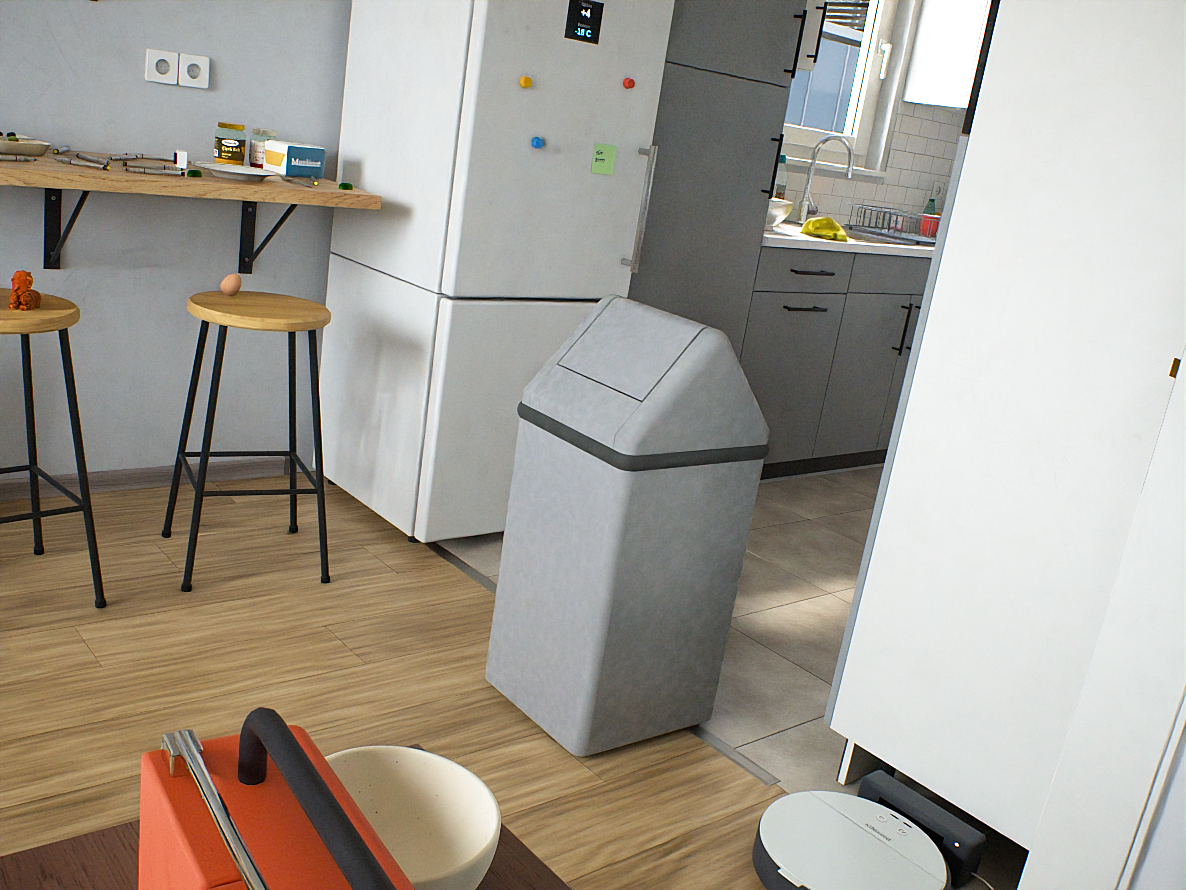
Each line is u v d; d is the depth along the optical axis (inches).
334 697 88.39
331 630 99.06
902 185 194.82
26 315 86.30
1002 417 74.29
